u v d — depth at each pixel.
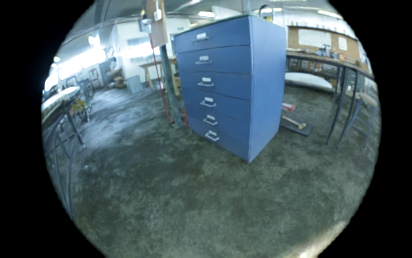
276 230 0.542
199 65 0.908
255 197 0.756
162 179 0.953
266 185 0.819
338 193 0.593
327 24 3.743
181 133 1.498
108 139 1.534
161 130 1.601
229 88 0.809
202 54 0.840
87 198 0.729
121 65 5.169
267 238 0.514
